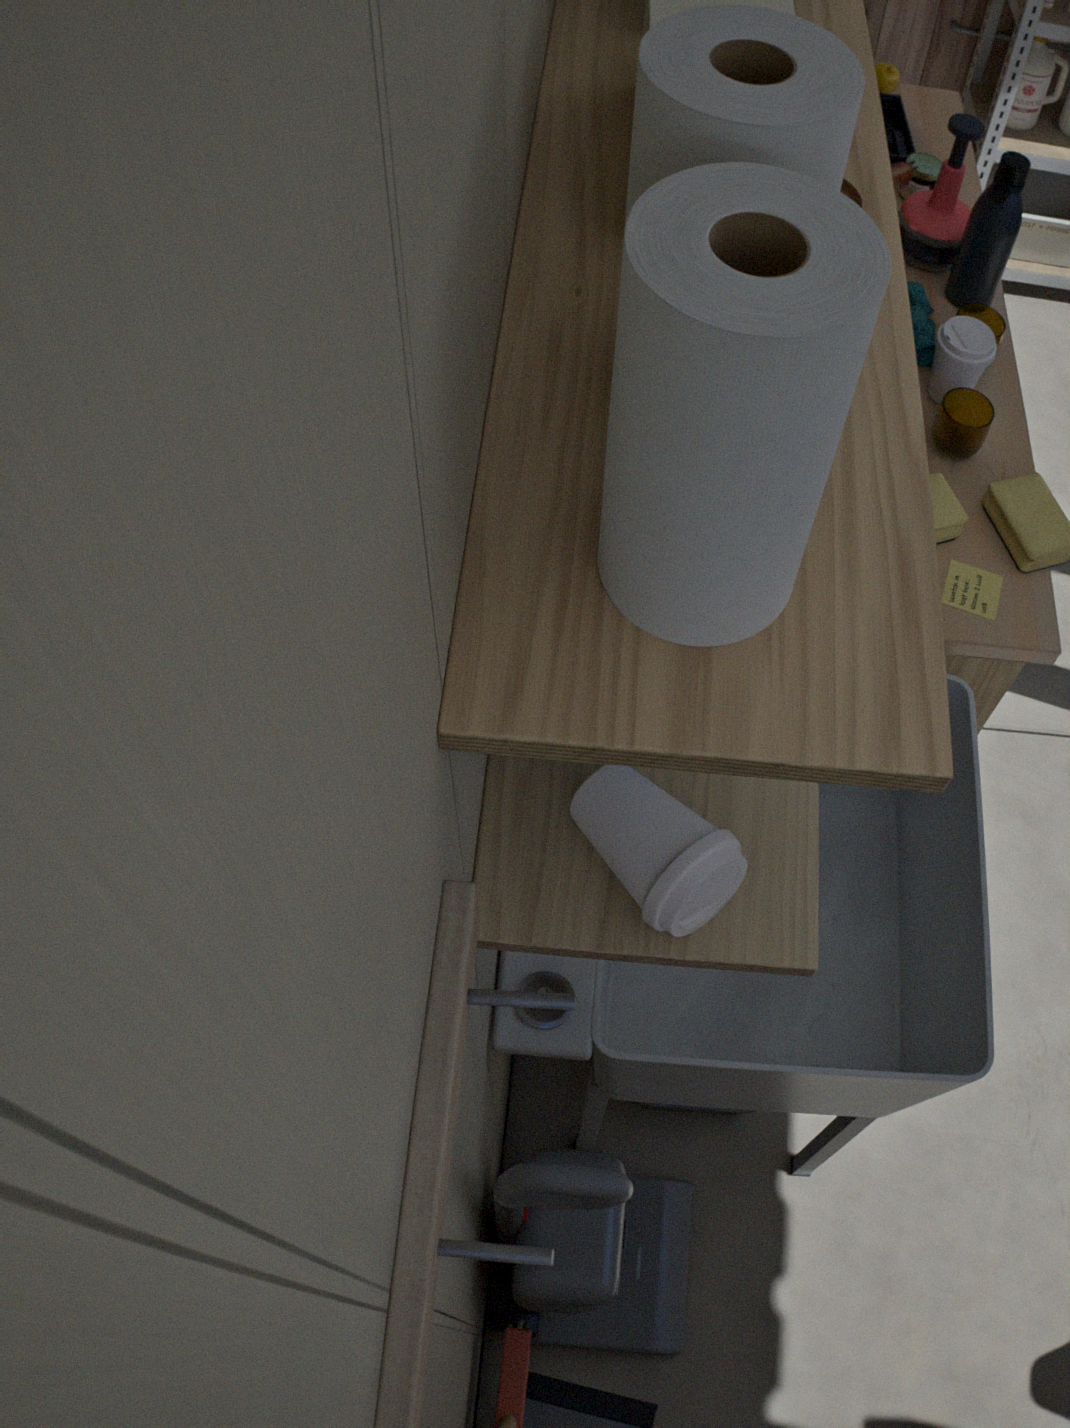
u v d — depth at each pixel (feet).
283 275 0.880
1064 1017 7.483
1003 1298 6.678
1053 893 7.877
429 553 1.832
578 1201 3.984
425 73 1.358
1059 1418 6.326
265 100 0.774
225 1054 0.917
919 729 2.126
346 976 1.429
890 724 2.130
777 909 3.142
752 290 1.570
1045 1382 6.432
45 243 0.495
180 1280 0.821
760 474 1.778
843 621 2.227
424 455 1.685
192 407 0.718
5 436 0.485
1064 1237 6.836
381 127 1.156
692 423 1.710
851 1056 5.530
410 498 1.599
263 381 0.863
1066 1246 6.810
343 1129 1.483
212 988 0.871
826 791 6.154
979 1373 6.475
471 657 2.183
